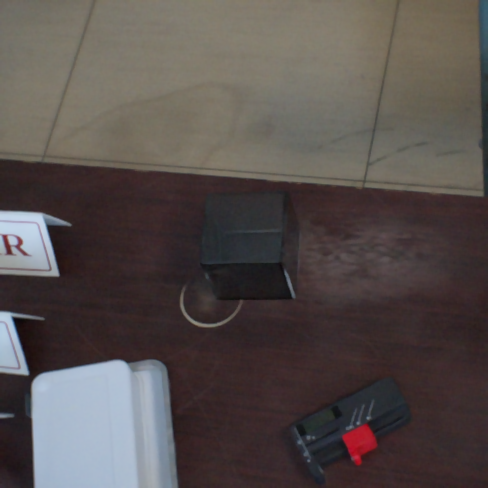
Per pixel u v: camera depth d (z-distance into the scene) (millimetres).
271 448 1133
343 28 2299
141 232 1273
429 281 1183
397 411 1113
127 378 1127
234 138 2228
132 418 1110
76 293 1254
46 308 1252
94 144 2283
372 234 1219
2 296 1269
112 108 2315
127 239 1273
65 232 1292
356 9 2315
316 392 1151
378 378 1146
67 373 1140
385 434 1117
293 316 1193
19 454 1180
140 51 2368
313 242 1228
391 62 2241
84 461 1100
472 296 1167
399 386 1138
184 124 2265
